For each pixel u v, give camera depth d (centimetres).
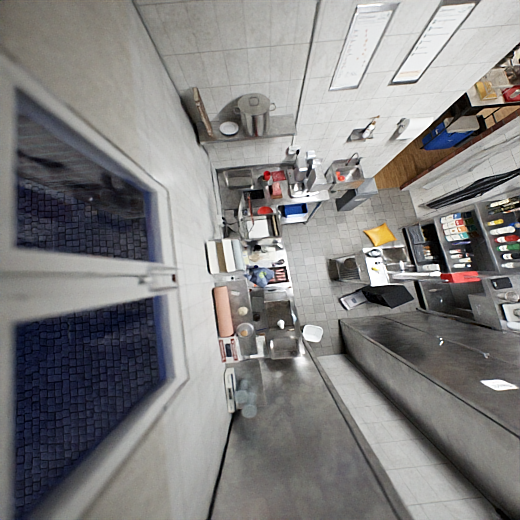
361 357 188.4
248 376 94.8
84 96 36.4
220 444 72.4
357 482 57.7
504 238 148.0
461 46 87.9
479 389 89.2
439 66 96.1
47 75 29.8
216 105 105.1
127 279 42.2
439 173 214.7
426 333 162.0
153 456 37.9
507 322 150.7
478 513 77.9
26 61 27.1
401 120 130.0
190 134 106.3
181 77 88.9
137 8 64.8
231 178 168.5
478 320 167.5
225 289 94.5
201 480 54.3
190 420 54.0
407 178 264.3
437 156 268.7
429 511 80.0
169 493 40.6
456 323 178.5
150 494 35.5
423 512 79.9
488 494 83.7
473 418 83.4
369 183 199.5
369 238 252.6
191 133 108.8
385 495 54.3
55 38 32.3
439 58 92.2
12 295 22.9
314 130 131.5
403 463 100.0
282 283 155.6
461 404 88.0
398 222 255.5
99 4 45.8
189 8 66.8
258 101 96.7
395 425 123.7
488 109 278.8
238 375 94.9
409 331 170.5
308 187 155.6
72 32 36.2
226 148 140.6
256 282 151.0
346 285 244.1
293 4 68.4
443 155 268.9
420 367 112.2
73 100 33.8
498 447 75.1
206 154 140.3
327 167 181.4
